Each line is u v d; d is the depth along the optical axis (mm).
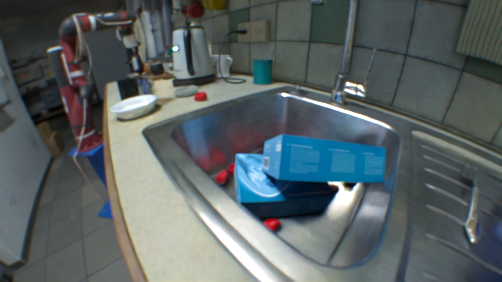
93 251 705
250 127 451
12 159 680
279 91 497
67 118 2687
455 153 228
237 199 285
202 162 368
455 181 163
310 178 202
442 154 224
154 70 751
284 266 100
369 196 275
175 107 379
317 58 513
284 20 529
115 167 183
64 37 554
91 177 1265
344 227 281
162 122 296
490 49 154
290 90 484
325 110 406
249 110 427
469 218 106
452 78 268
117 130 275
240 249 109
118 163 191
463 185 154
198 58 539
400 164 196
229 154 424
